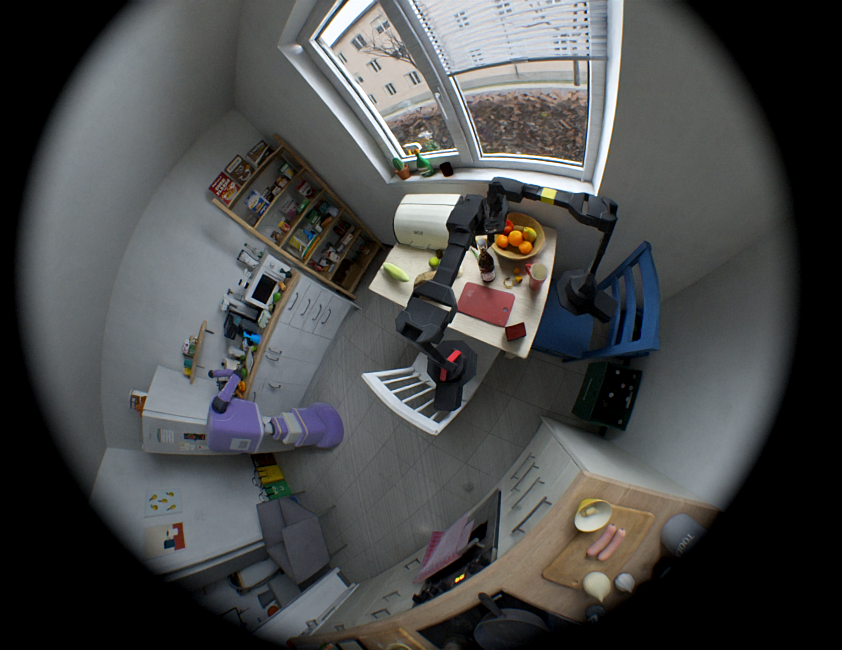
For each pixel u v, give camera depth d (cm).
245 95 52.8
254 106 64.5
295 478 111.8
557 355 81.6
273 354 127.7
